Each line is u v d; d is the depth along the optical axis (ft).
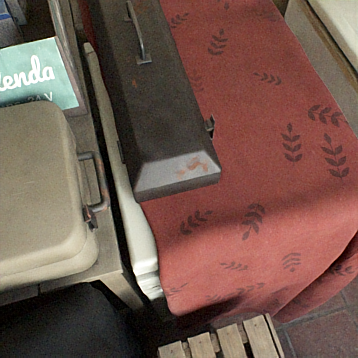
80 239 1.628
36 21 2.853
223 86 2.546
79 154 2.004
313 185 2.156
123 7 2.488
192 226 2.002
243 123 2.392
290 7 3.733
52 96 2.009
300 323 4.688
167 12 2.918
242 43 2.752
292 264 2.455
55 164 1.713
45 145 1.764
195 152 1.934
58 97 2.022
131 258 1.972
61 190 1.647
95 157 1.997
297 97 2.494
